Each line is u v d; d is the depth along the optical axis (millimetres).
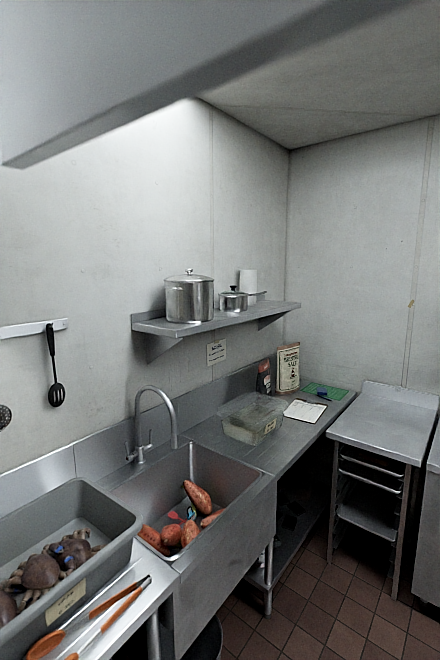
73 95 366
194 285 1463
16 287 1133
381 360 2318
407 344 2201
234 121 1951
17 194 1104
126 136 1400
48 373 1253
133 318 1526
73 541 1069
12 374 1154
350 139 2224
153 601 936
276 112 1876
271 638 1638
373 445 1728
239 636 1648
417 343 2163
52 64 382
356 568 2012
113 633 854
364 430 1883
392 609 1773
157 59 283
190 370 1893
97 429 1451
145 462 1589
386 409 2152
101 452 1462
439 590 1639
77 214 1272
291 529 2022
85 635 849
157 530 1558
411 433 1848
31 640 802
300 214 2520
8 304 1120
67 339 1297
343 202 2314
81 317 1333
